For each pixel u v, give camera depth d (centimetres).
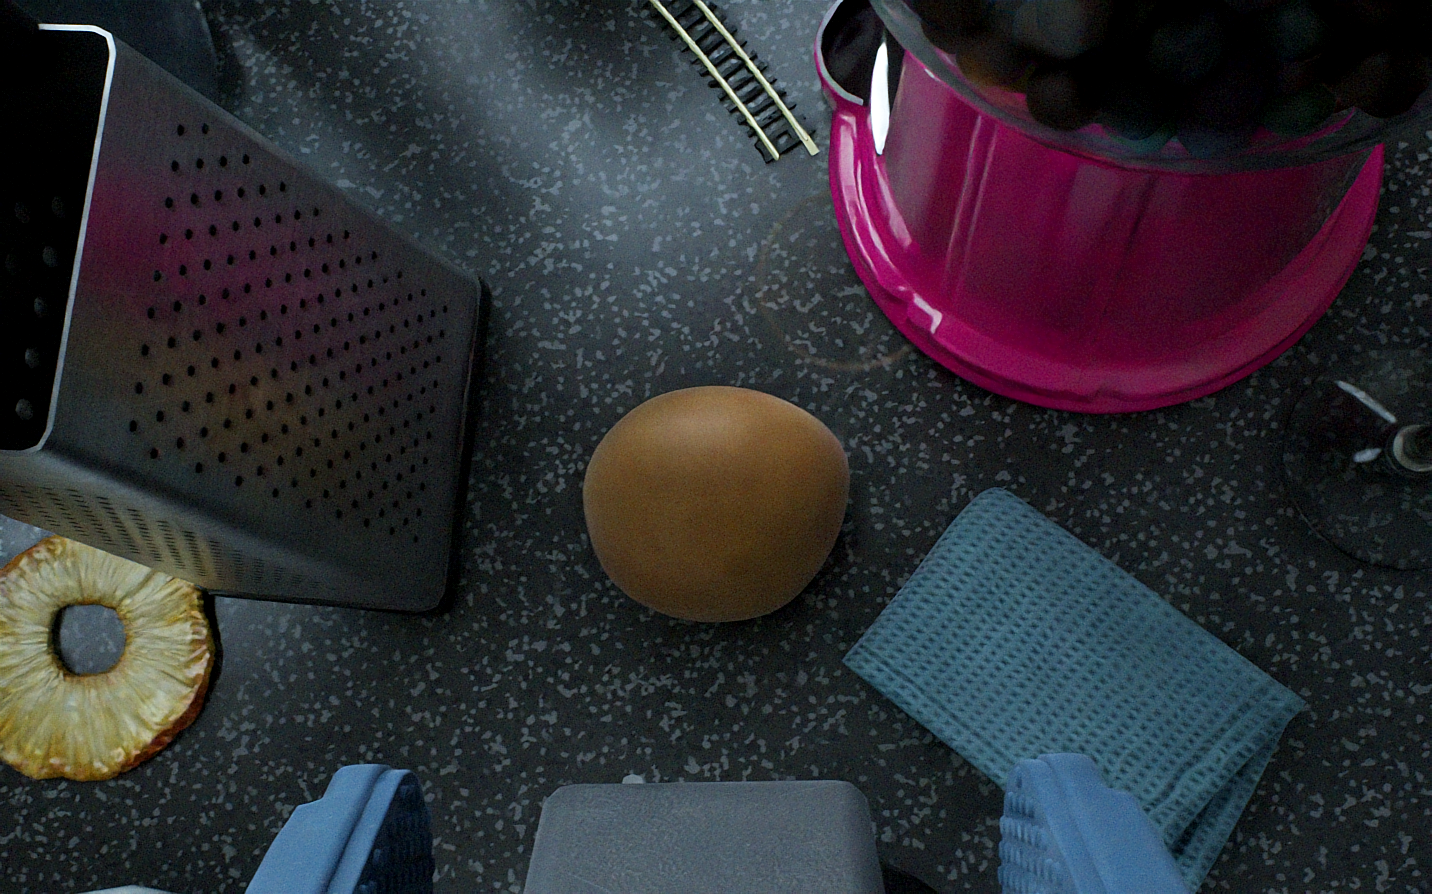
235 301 30.5
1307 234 35.1
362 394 36.6
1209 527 40.5
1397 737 38.9
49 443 25.1
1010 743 38.7
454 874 41.7
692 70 45.0
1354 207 40.2
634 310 43.9
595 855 13.2
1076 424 41.5
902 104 34.3
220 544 33.3
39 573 44.8
